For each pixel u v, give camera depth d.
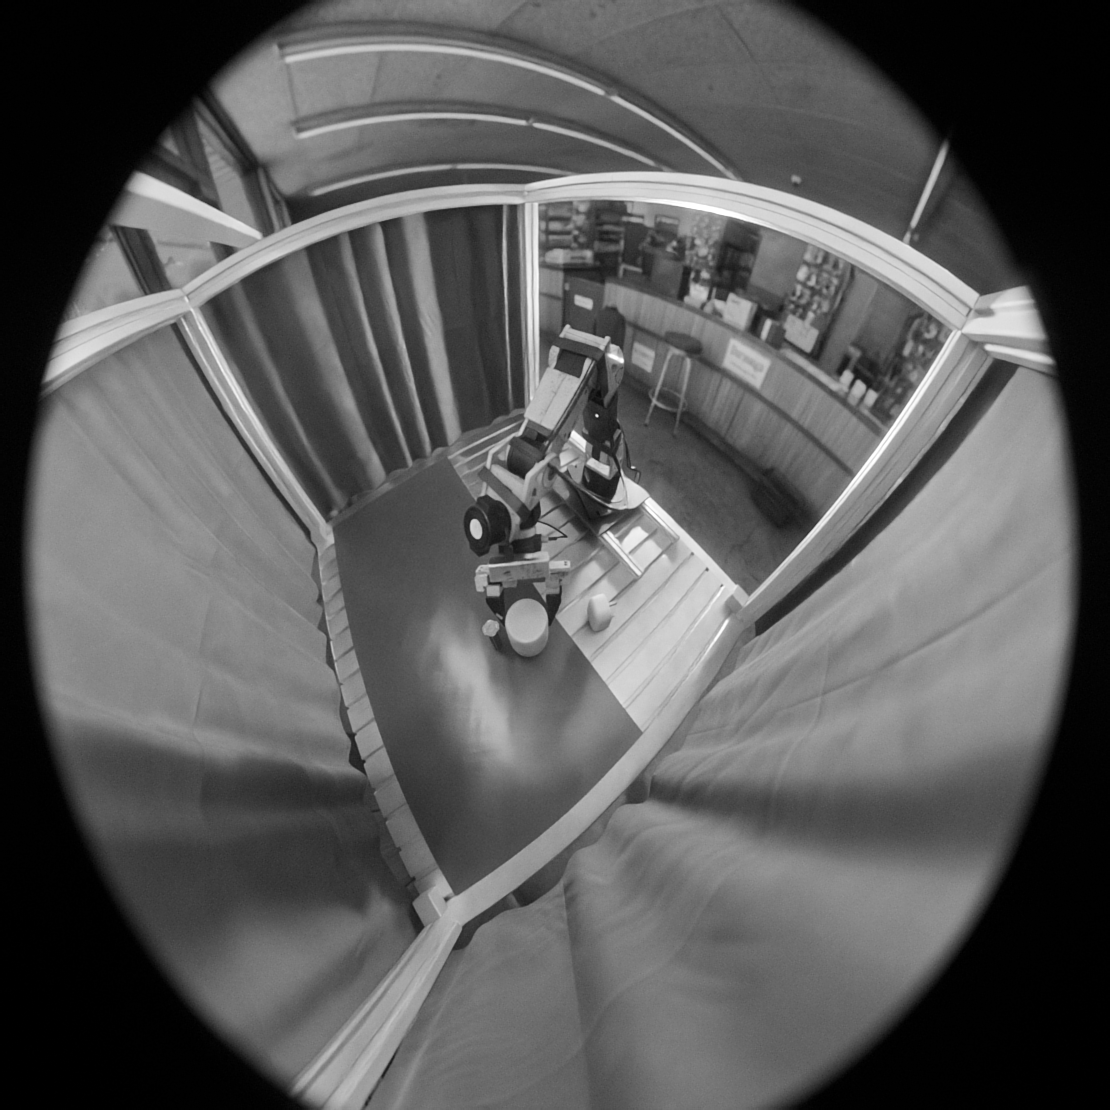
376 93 0.680
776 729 0.216
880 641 0.134
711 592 0.591
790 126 0.660
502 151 2.425
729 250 2.871
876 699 0.113
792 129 0.678
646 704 0.470
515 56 0.586
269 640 0.307
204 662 0.176
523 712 0.463
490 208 0.464
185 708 0.129
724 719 0.343
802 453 1.687
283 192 1.406
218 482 0.290
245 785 0.158
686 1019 0.051
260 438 0.411
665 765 0.384
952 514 0.096
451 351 0.682
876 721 0.097
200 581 0.199
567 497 0.696
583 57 0.644
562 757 0.424
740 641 1.409
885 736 0.082
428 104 0.984
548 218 4.513
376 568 0.608
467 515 0.367
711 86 0.645
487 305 0.652
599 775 0.408
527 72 0.802
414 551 0.636
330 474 0.642
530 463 0.366
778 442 1.838
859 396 1.331
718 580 0.608
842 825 0.080
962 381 0.090
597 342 0.337
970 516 0.073
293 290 0.326
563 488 0.712
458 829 0.353
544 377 0.369
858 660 0.151
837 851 0.074
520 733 0.444
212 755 0.133
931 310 0.094
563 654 0.520
